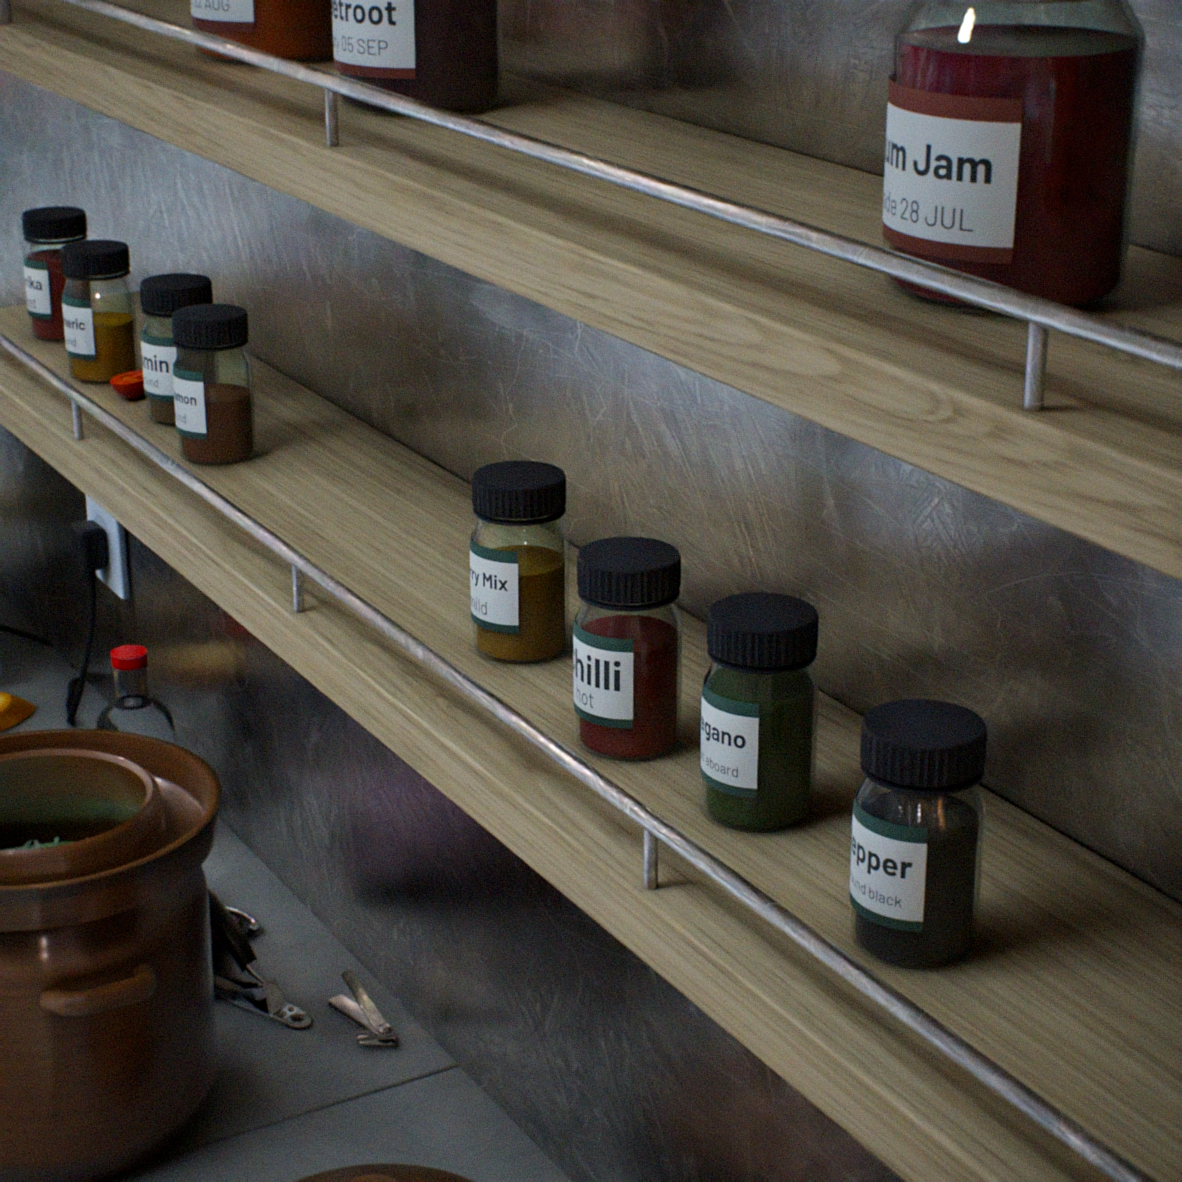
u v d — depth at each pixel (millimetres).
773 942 931
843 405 778
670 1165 1401
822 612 1152
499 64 1338
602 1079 1460
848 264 886
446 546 1362
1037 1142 803
